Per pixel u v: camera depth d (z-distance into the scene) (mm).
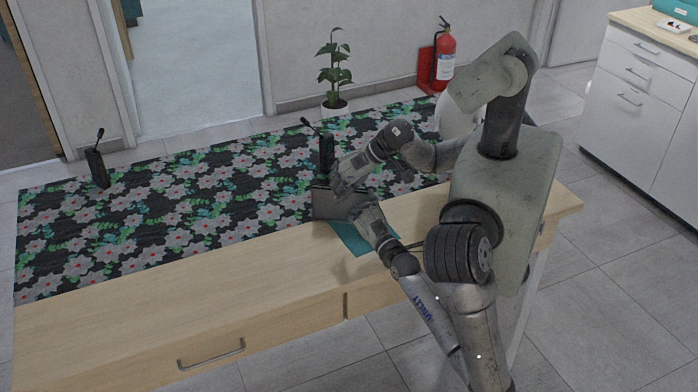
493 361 1039
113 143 3434
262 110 3883
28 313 1300
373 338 2343
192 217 1579
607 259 2712
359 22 3684
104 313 1302
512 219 982
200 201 1637
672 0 2832
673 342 2315
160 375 1317
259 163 1792
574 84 4208
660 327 2379
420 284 1236
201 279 1390
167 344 1236
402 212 1598
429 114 2041
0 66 4490
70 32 2969
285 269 1418
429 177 1731
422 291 1228
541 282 2593
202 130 3673
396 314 2446
